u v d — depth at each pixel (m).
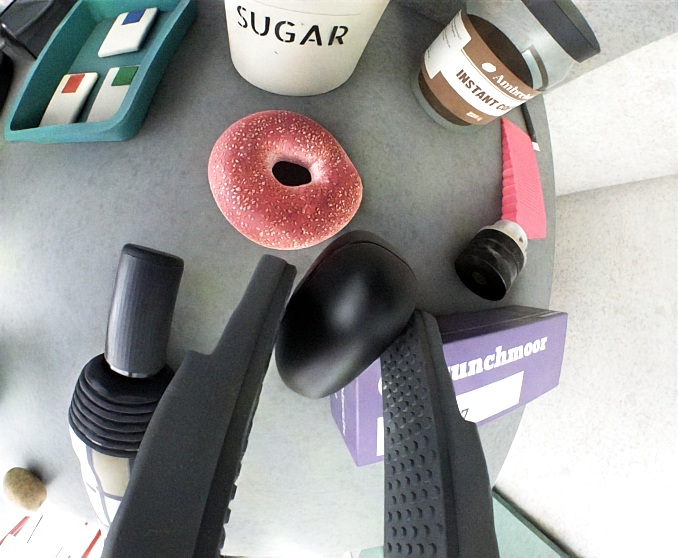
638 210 0.274
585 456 0.311
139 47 0.113
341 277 0.066
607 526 0.186
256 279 0.066
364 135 0.167
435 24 0.176
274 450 0.168
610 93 0.154
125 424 0.086
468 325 0.154
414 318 0.080
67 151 0.115
